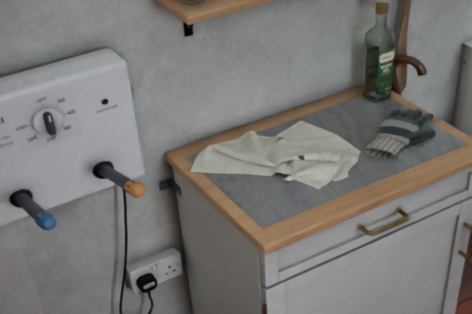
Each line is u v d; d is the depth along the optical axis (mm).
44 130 1598
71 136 1654
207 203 1840
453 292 2208
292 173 1815
